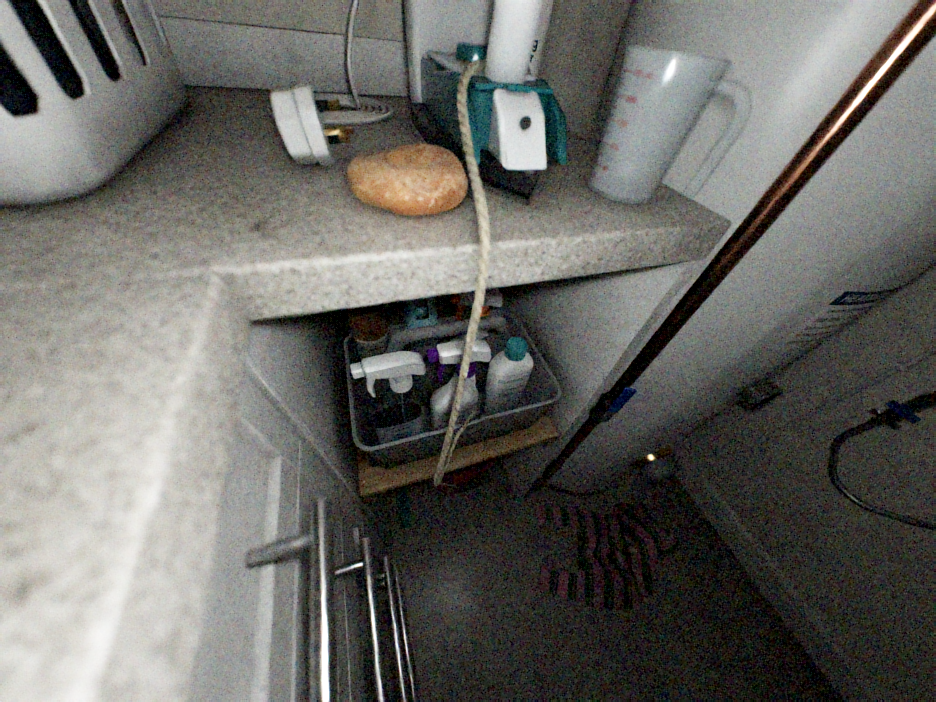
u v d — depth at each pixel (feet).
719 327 1.324
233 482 0.592
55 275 0.455
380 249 0.587
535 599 2.599
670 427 1.981
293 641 0.649
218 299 0.474
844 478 2.137
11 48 0.472
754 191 0.987
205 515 0.346
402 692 1.064
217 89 1.266
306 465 0.944
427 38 1.022
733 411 2.757
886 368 1.855
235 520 0.573
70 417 0.319
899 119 0.773
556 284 1.651
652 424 1.961
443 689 2.207
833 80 0.783
